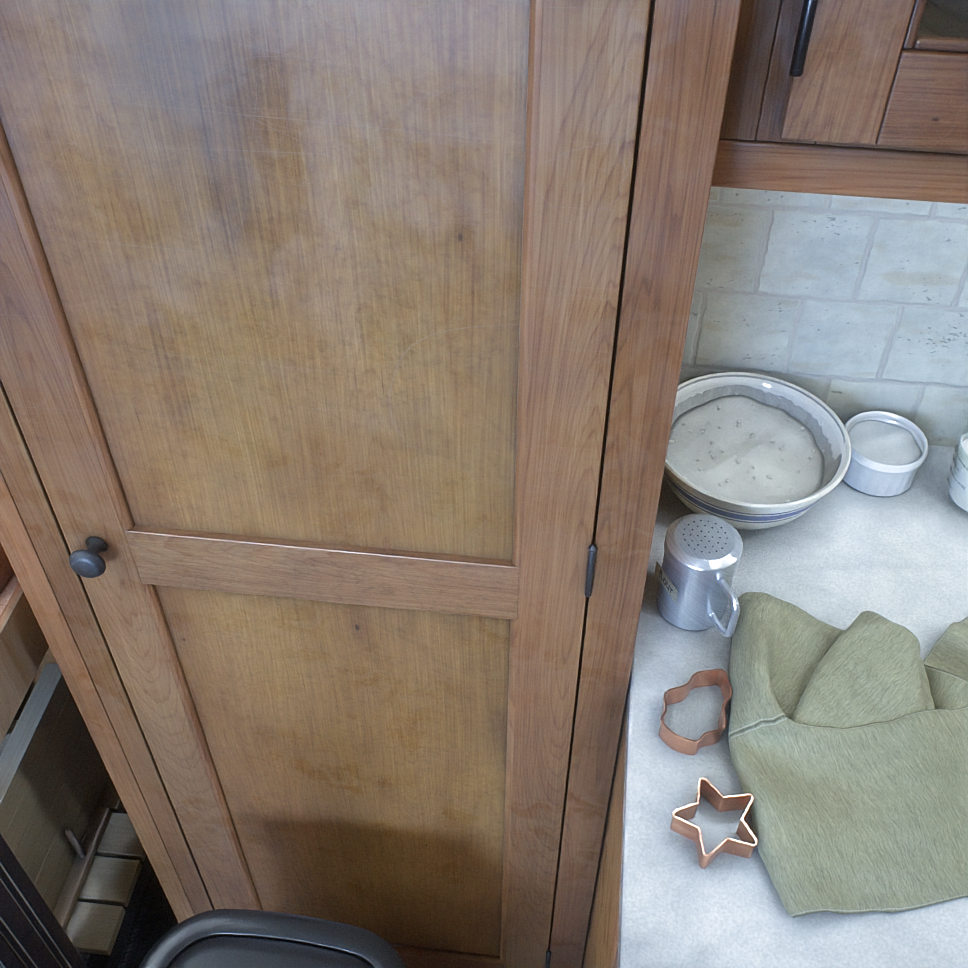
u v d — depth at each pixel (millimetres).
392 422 818
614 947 915
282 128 657
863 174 707
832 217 1060
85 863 1618
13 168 694
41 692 1506
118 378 817
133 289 756
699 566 992
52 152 686
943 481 1206
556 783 1146
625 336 728
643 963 837
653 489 826
